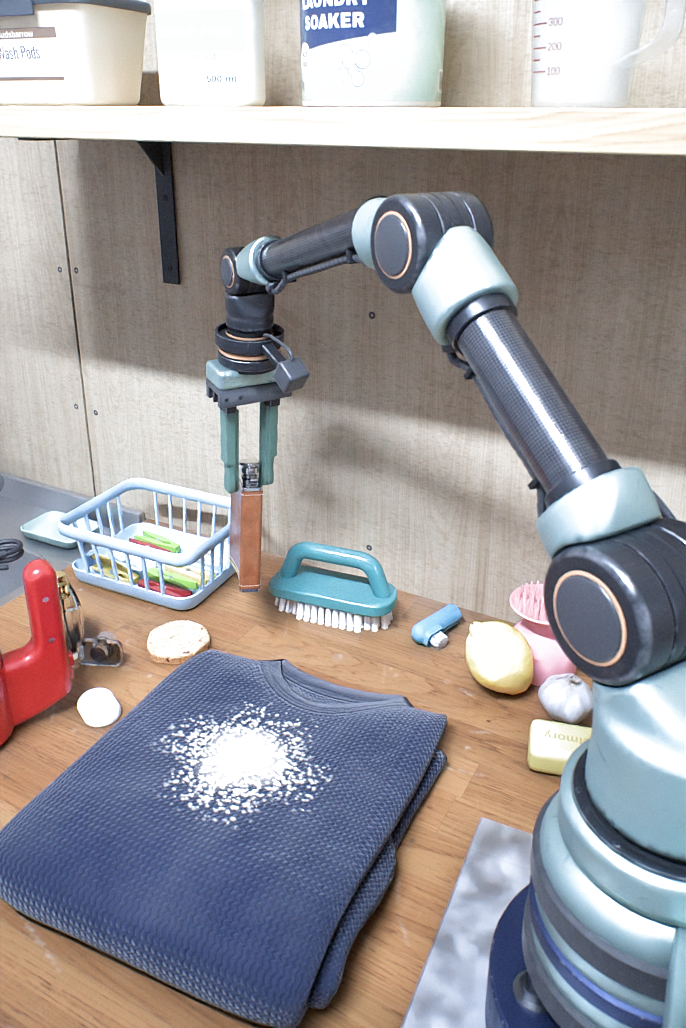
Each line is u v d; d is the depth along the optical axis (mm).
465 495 947
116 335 1129
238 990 524
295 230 945
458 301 498
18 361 1241
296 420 1028
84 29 793
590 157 771
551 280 824
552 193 797
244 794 646
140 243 1059
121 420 1176
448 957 568
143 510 1213
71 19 785
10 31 818
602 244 790
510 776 742
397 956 584
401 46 655
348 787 673
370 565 932
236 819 627
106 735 722
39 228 1135
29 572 754
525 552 933
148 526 1145
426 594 1017
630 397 823
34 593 756
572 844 443
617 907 423
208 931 546
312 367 992
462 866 638
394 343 930
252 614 978
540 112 549
